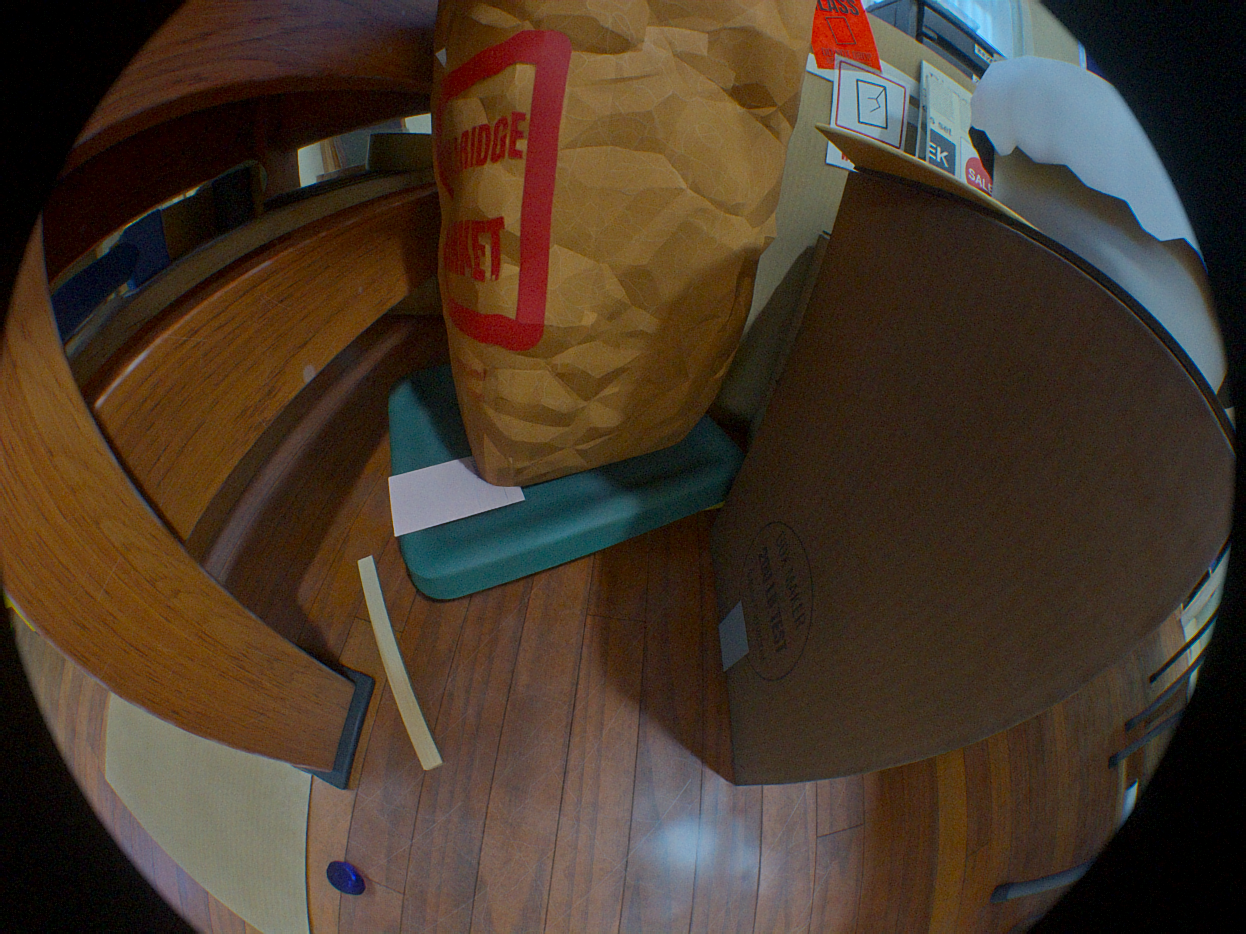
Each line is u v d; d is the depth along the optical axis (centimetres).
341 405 52.0
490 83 12.3
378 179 30.3
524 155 14.6
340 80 12.0
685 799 23.2
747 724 25.0
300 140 34.4
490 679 29.2
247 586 29.0
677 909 15.5
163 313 26.0
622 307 21.0
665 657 32.5
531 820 20.9
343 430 48.2
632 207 16.8
